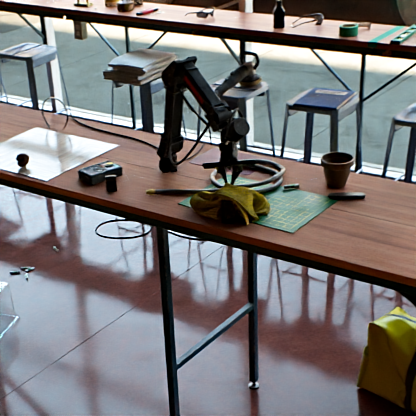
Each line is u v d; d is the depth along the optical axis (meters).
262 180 3.194
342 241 2.741
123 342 4.324
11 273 5.012
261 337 4.287
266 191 3.088
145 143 3.597
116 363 4.170
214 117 2.944
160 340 4.319
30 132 3.786
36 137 3.727
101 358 4.215
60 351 4.290
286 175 3.219
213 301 4.612
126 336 4.370
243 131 2.897
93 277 4.920
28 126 3.865
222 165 2.923
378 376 3.772
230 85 5.091
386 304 4.480
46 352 4.290
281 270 4.855
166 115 3.184
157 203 3.077
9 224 5.593
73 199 3.245
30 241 5.364
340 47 4.840
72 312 4.604
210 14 5.363
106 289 4.793
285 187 3.097
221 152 2.949
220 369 4.075
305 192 3.072
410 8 8.732
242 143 5.151
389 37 4.720
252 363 3.867
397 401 3.730
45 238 5.387
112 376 4.080
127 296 4.713
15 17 10.630
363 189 3.068
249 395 3.890
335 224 2.846
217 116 2.938
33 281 4.922
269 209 2.961
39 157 3.523
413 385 3.611
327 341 4.222
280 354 4.151
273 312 4.480
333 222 2.860
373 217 2.873
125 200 3.116
